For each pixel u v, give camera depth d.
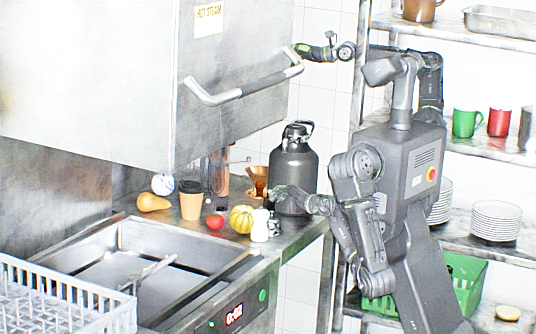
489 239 3.041
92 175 2.879
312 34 3.438
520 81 3.119
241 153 3.714
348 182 2.430
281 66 2.553
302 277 3.730
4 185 2.501
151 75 2.096
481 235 3.036
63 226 2.788
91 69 2.173
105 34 2.128
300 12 3.437
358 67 2.998
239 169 3.738
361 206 2.434
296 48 3.134
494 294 3.362
